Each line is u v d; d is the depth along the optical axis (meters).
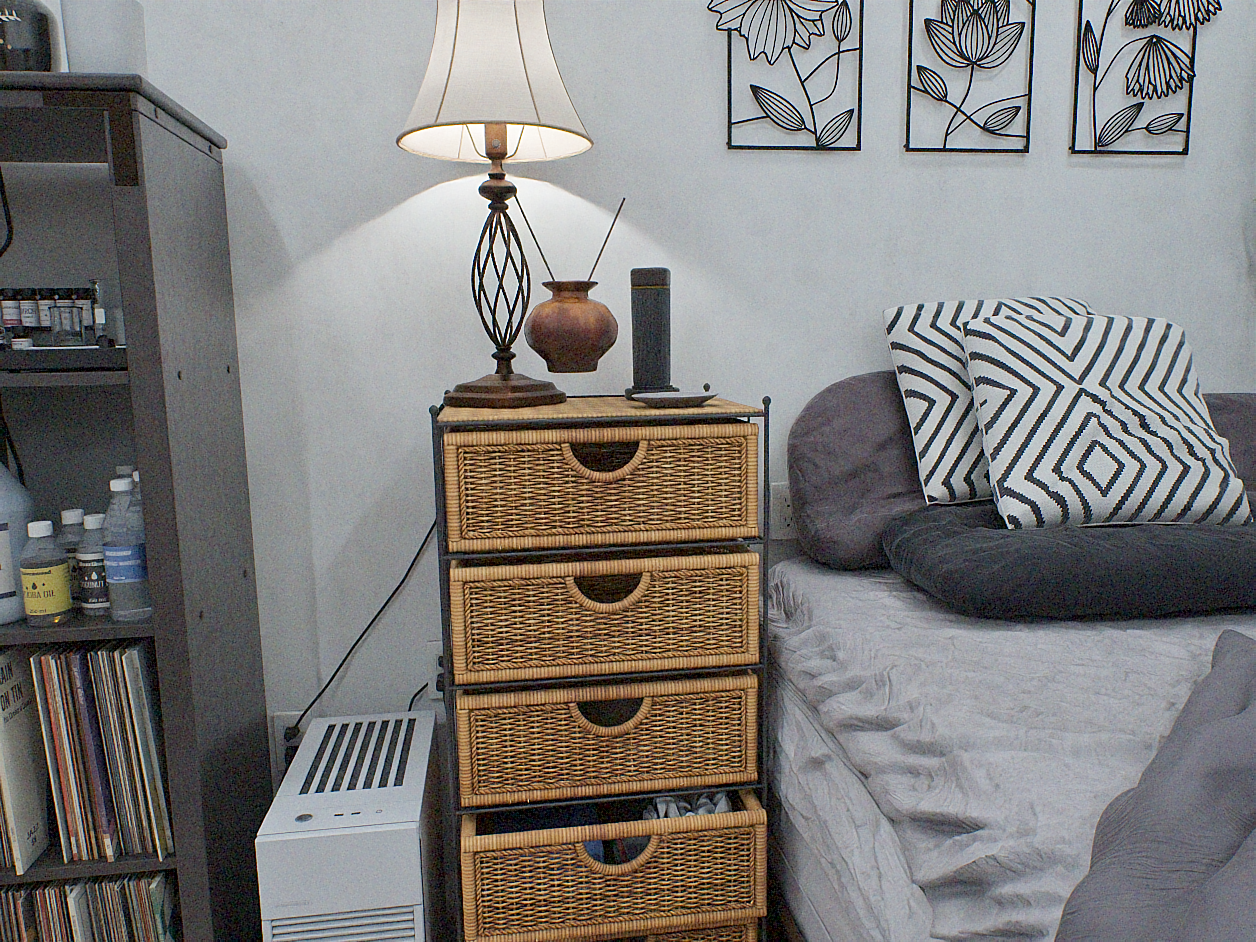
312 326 1.653
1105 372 1.539
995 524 1.515
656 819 1.376
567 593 1.345
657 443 1.334
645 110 1.685
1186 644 1.245
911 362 1.691
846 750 1.141
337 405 1.680
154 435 1.255
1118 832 0.723
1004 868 0.828
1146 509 1.471
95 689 1.317
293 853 1.296
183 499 1.309
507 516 1.323
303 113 1.600
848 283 1.789
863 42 1.726
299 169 1.612
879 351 1.818
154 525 1.272
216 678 1.426
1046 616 1.373
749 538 1.384
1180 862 0.667
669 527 1.353
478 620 1.330
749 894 1.408
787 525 1.823
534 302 1.705
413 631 1.761
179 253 1.332
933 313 1.716
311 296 1.646
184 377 1.333
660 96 1.685
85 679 1.310
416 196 1.648
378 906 1.326
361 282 1.655
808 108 1.728
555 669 1.353
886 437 1.692
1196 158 1.858
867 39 1.726
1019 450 1.489
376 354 1.677
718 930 1.457
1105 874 0.686
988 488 1.612
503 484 1.314
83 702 1.301
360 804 1.379
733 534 1.370
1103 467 1.469
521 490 1.319
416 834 1.319
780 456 1.819
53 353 1.249
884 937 1.074
